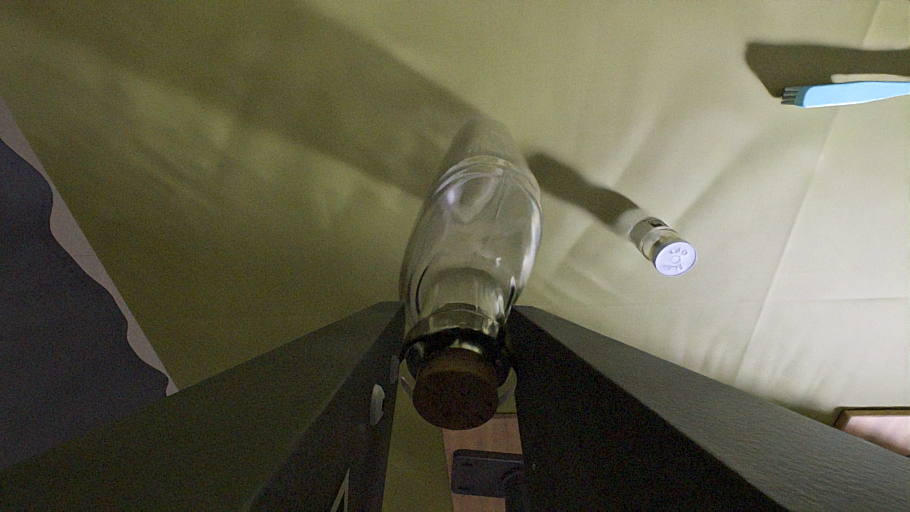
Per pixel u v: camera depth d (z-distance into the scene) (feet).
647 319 1.075
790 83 0.774
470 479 1.376
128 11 0.769
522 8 0.735
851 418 1.182
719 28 0.735
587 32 0.749
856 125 0.806
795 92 0.750
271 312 1.127
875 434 1.211
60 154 0.922
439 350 0.263
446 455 1.367
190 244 1.027
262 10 0.757
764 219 0.916
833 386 1.162
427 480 1.499
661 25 0.737
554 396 0.198
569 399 0.175
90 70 0.826
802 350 1.102
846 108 0.792
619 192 0.901
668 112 0.812
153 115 0.866
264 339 1.180
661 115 0.815
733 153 0.846
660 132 0.832
